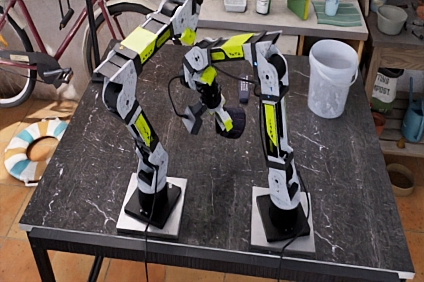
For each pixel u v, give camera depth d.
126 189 1.369
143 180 1.240
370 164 1.467
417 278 2.162
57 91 3.108
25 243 2.271
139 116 1.065
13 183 2.565
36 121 2.970
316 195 1.365
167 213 1.262
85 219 1.283
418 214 2.452
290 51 2.070
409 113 2.367
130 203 1.286
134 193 1.314
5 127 2.920
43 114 3.025
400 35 2.025
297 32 1.989
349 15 2.061
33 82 2.645
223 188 1.379
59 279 2.126
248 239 1.242
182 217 1.294
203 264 1.219
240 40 1.101
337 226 1.280
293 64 1.900
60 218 1.284
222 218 1.294
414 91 2.770
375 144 1.539
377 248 1.227
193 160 1.466
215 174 1.422
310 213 1.291
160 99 1.704
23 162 2.608
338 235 1.257
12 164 2.603
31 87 2.663
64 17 2.378
